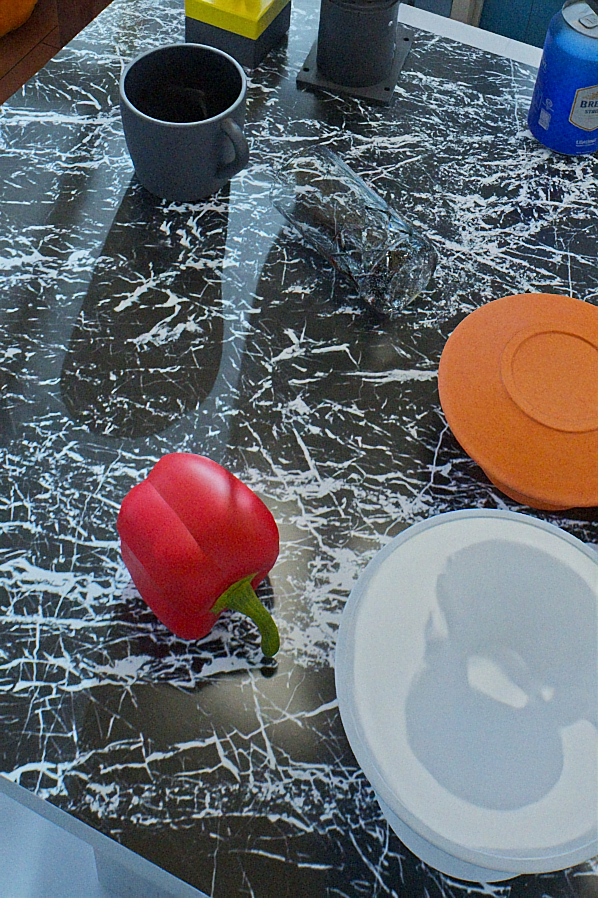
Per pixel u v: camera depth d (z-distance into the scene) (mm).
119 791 544
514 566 551
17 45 2271
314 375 734
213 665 592
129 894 1001
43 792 541
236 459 684
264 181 865
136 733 564
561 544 560
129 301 768
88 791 543
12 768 548
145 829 533
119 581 622
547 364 670
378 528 657
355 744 482
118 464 675
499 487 680
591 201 877
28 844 1039
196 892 519
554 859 455
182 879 519
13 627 598
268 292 783
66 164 862
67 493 658
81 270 785
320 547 646
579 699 509
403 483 680
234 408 711
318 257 811
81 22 1754
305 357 744
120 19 1005
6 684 577
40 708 569
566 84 866
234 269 797
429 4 2311
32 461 672
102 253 798
